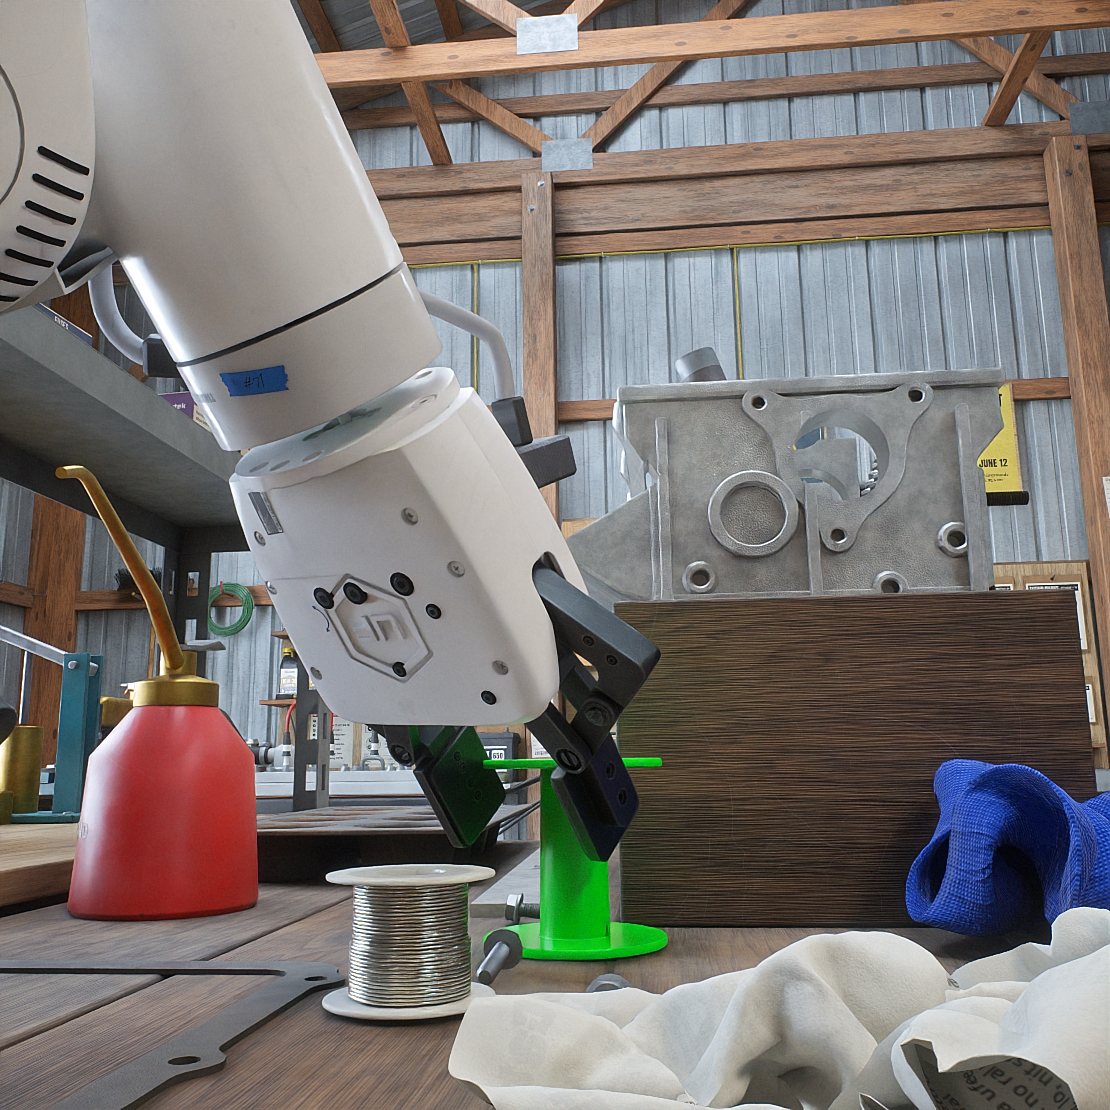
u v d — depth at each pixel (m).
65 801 1.010
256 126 0.273
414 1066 0.249
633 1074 0.189
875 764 0.453
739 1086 0.187
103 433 0.808
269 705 4.517
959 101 4.960
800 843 0.450
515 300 5.000
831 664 0.463
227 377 0.294
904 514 0.541
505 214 5.048
